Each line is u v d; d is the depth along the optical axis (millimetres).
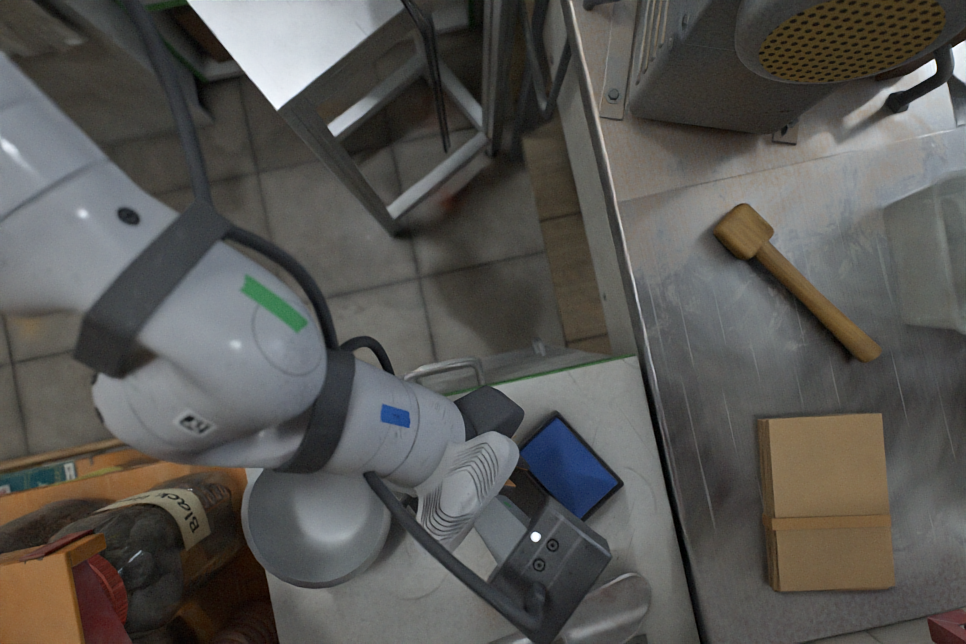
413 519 273
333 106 1476
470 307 1455
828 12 303
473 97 1476
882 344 551
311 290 259
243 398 203
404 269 1459
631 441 568
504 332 1452
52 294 177
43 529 589
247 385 201
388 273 1459
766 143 560
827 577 526
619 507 565
